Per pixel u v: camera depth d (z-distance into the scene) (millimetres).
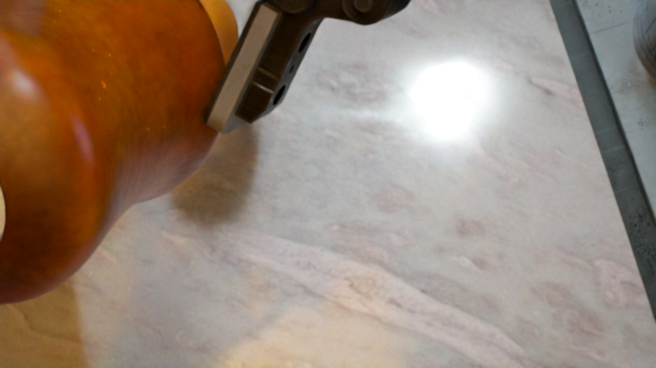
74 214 402
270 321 771
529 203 783
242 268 775
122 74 424
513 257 779
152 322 769
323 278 775
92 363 765
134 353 767
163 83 440
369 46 795
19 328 767
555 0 1255
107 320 769
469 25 798
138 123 426
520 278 777
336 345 769
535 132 789
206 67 456
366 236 779
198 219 778
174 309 771
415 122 789
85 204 403
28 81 394
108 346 767
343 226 779
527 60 796
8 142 392
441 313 773
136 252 775
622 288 777
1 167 392
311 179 783
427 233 780
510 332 772
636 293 777
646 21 1194
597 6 1244
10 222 397
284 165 784
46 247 405
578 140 789
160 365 766
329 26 797
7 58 395
